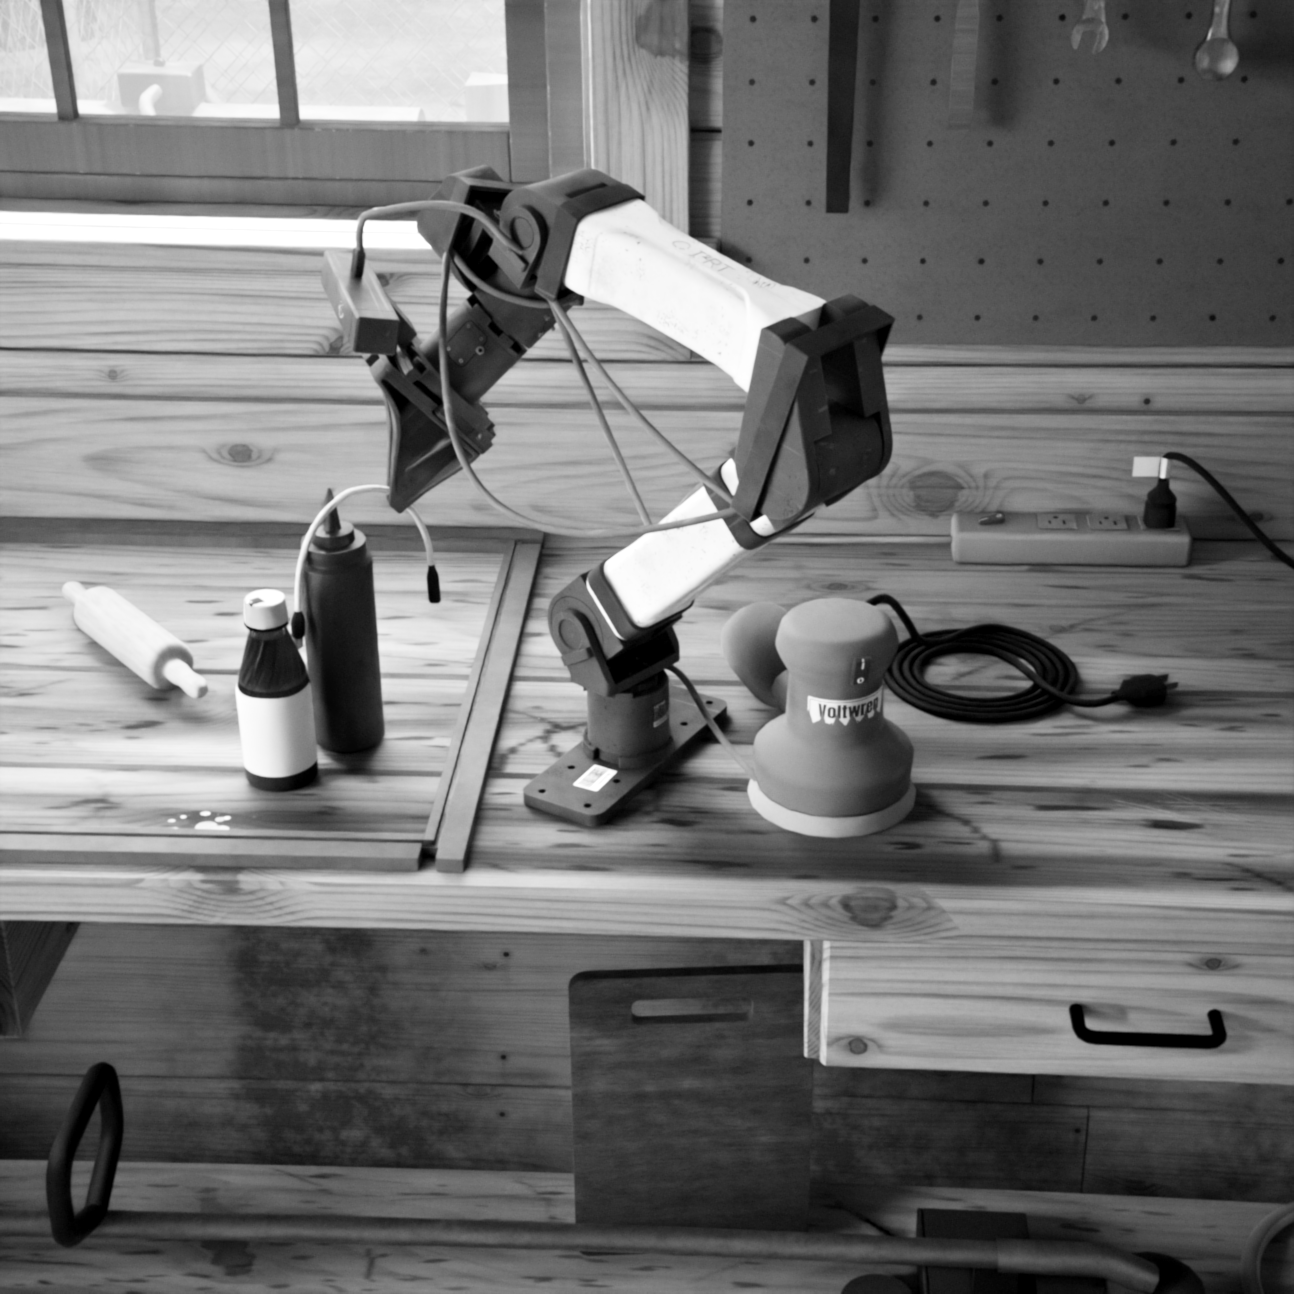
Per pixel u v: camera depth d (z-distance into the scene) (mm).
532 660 1825
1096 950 1547
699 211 1947
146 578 1969
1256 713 1737
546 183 1502
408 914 1538
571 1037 2048
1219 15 1790
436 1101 2429
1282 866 1543
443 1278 2149
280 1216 2071
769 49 1857
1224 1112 2380
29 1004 1679
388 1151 2465
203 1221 2069
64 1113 2465
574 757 1662
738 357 1419
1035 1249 2026
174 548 2025
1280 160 1876
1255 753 1683
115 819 1609
